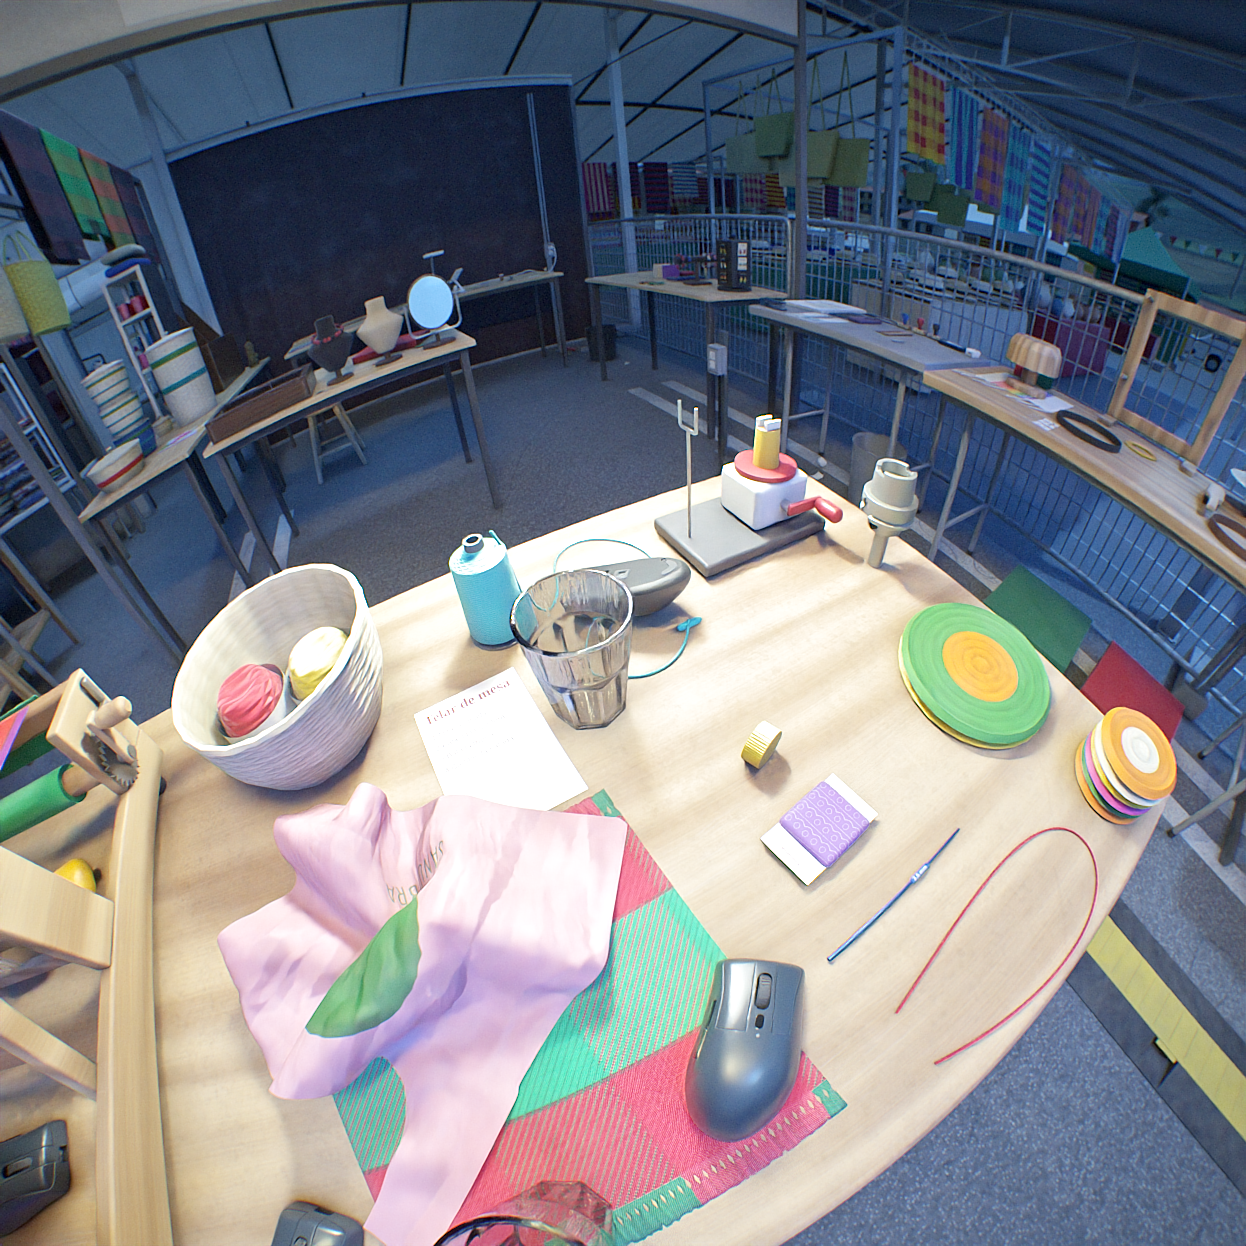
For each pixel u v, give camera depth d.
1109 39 1.030
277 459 3.097
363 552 1.992
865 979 0.260
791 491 0.548
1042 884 0.274
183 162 1.566
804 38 1.044
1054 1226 0.334
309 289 2.703
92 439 2.097
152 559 2.352
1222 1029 0.445
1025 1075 0.560
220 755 0.297
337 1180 0.164
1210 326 0.598
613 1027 0.256
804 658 0.461
